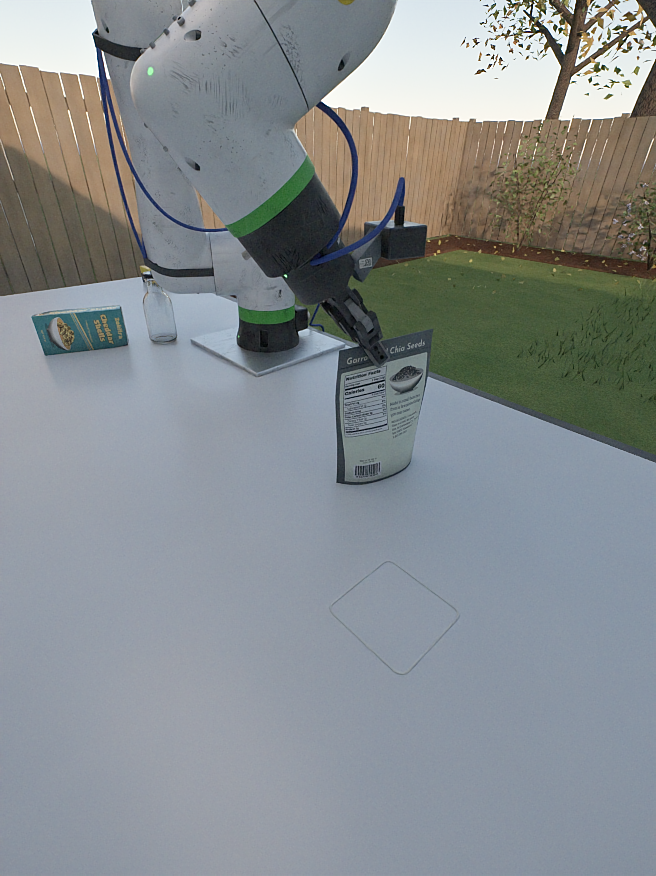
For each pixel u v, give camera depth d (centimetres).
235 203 40.2
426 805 34.0
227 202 40.4
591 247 725.5
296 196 40.7
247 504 61.6
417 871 31.0
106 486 64.1
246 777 35.1
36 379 92.1
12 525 57.2
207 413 82.4
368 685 41.2
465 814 33.6
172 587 49.7
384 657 43.5
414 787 34.9
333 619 46.8
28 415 80.0
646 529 59.7
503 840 32.5
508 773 35.9
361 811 33.5
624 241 693.4
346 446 62.3
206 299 144.0
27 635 44.6
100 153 416.5
